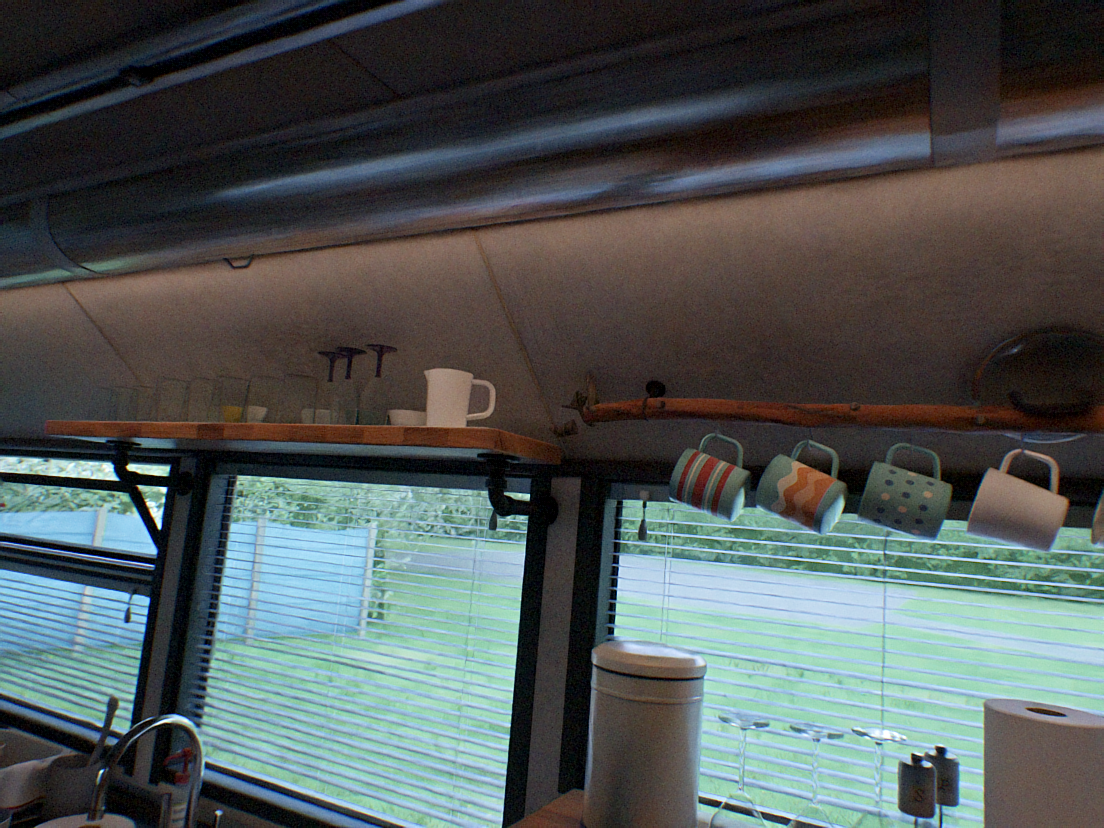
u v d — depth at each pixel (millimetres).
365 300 1314
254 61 851
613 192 855
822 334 1029
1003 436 1031
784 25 706
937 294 933
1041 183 810
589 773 1088
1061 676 1021
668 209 990
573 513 1374
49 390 1976
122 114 997
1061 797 837
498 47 789
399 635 1536
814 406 1038
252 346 1523
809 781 1152
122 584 1951
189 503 1859
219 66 833
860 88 682
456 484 1522
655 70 768
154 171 1145
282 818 1570
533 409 1342
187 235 1148
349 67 847
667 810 1033
